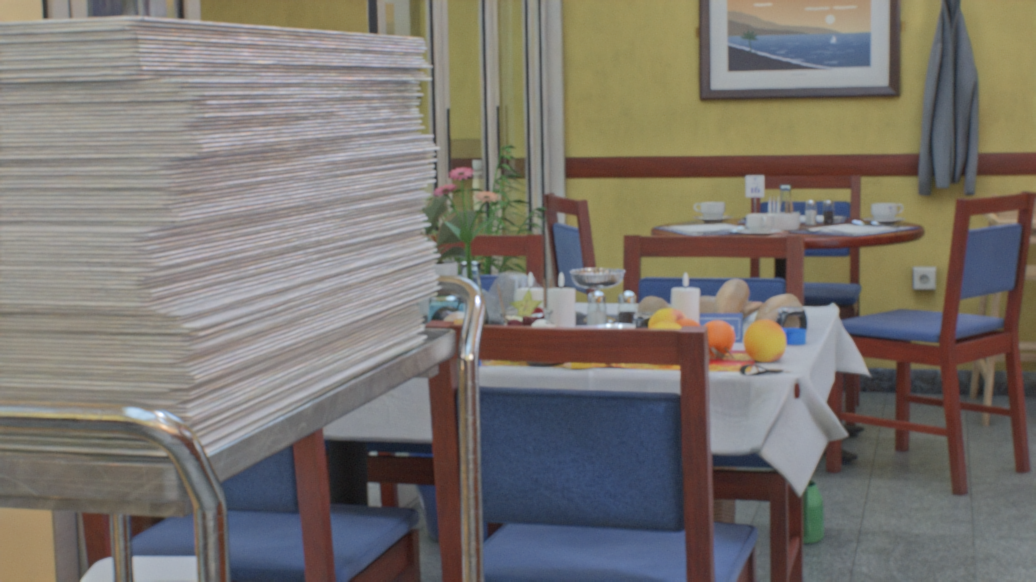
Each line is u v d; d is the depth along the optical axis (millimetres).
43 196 1218
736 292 3056
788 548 3533
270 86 1326
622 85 6450
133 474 1178
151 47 1166
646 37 6401
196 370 1199
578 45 6476
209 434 1241
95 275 1185
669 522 2285
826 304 5617
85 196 1207
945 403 4715
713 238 3629
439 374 2318
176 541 2625
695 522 2264
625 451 2278
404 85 1659
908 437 5303
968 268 4694
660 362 2221
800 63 6249
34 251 1196
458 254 3349
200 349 1206
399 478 3422
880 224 5232
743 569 2619
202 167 1230
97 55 1154
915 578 3932
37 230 1191
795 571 3652
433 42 4920
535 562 2465
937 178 6051
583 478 2303
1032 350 6168
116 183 1196
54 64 1167
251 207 1299
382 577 2690
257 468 2430
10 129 1224
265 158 1340
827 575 3971
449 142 5043
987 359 5710
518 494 2333
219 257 1271
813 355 2699
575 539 2615
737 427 2534
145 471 1175
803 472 2527
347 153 1485
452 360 2319
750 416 2522
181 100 1249
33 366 1223
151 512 1212
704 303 3119
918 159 6182
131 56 1149
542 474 2317
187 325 1187
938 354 4720
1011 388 4968
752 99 6301
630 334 2225
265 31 1331
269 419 1330
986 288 4793
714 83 6345
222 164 1270
